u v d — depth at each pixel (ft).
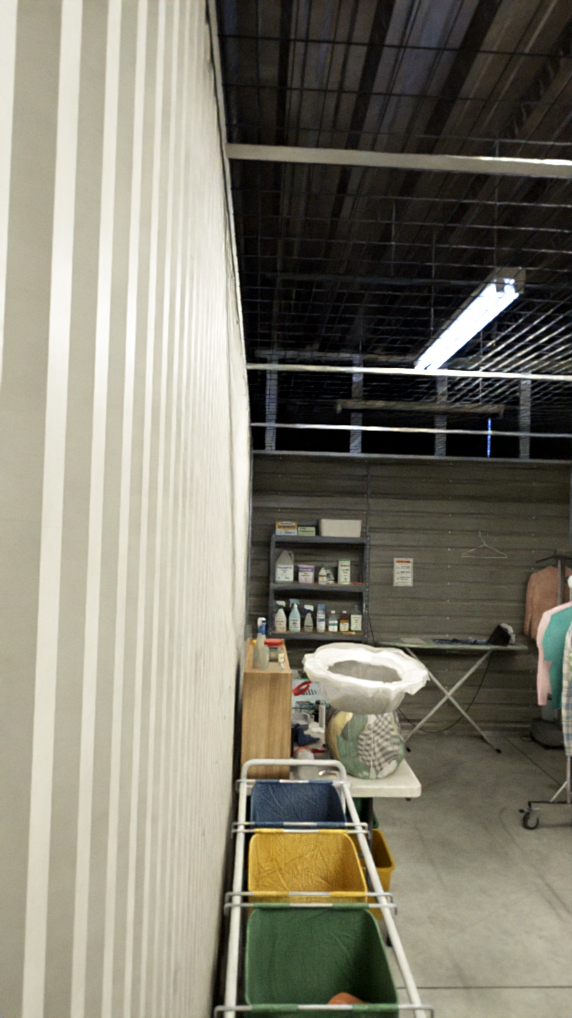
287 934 5.499
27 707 0.789
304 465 18.707
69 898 1.001
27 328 0.791
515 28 6.592
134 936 1.648
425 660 18.711
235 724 9.651
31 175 0.795
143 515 1.500
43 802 0.840
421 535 18.810
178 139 1.947
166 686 1.977
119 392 1.249
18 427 0.783
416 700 18.667
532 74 7.596
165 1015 2.302
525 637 18.935
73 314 1.009
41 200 0.803
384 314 16.182
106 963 1.246
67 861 0.999
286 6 6.552
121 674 1.306
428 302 15.228
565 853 11.917
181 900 2.608
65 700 0.998
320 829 7.018
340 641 18.605
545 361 19.251
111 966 1.293
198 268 2.615
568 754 11.401
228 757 7.231
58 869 0.990
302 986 5.476
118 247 1.249
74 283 1.010
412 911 9.965
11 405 0.777
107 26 1.049
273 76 7.752
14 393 0.780
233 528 6.832
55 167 0.815
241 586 10.612
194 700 3.005
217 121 3.317
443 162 3.727
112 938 1.294
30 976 0.809
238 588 9.123
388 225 11.305
